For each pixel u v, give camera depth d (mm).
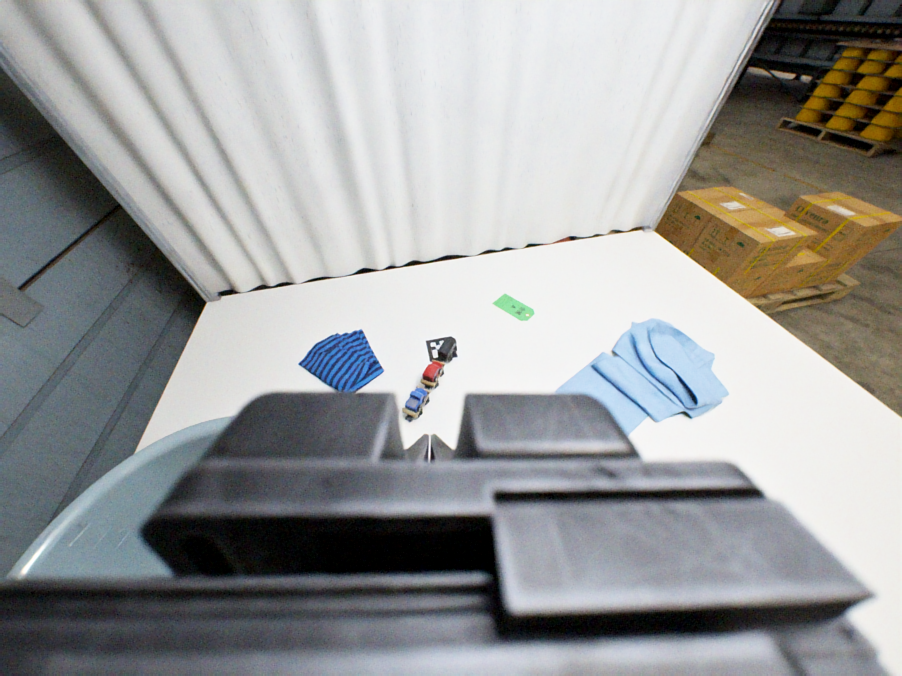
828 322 1713
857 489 483
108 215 811
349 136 657
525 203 875
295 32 536
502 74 649
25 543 537
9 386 553
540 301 814
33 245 627
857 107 3422
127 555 305
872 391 1411
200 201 701
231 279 848
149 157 608
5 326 561
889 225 1449
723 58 712
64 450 621
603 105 733
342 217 807
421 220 852
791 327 1698
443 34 578
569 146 784
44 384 606
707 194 1689
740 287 1593
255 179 683
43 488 576
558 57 633
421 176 761
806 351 672
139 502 307
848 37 4236
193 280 801
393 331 759
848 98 3468
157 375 878
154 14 476
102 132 576
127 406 772
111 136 584
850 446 529
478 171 774
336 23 535
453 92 652
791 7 4987
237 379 676
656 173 896
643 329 689
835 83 3537
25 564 239
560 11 581
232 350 735
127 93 542
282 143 645
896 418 560
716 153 3562
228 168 660
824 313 1761
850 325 1692
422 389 598
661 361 648
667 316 760
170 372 926
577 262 927
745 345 690
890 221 1439
